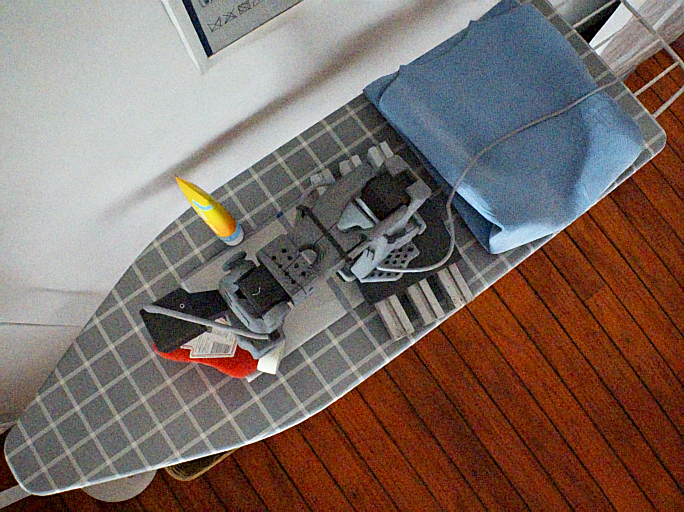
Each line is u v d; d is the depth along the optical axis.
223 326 0.377
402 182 0.416
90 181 0.615
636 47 1.394
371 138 0.710
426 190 0.417
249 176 0.700
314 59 0.708
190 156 0.725
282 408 0.634
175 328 0.389
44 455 0.622
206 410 0.634
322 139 0.710
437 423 1.462
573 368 1.491
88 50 0.436
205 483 1.431
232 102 0.671
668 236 1.575
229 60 0.586
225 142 0.756
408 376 1.492
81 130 0.523
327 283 0.665
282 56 0.650
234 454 1.448
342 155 0.705
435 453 1.444
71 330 1.013
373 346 0.650
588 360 1.496
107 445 0.625
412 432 1.458
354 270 0.505
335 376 0.642
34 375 1.100
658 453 1.432
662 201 1.601
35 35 0.384
